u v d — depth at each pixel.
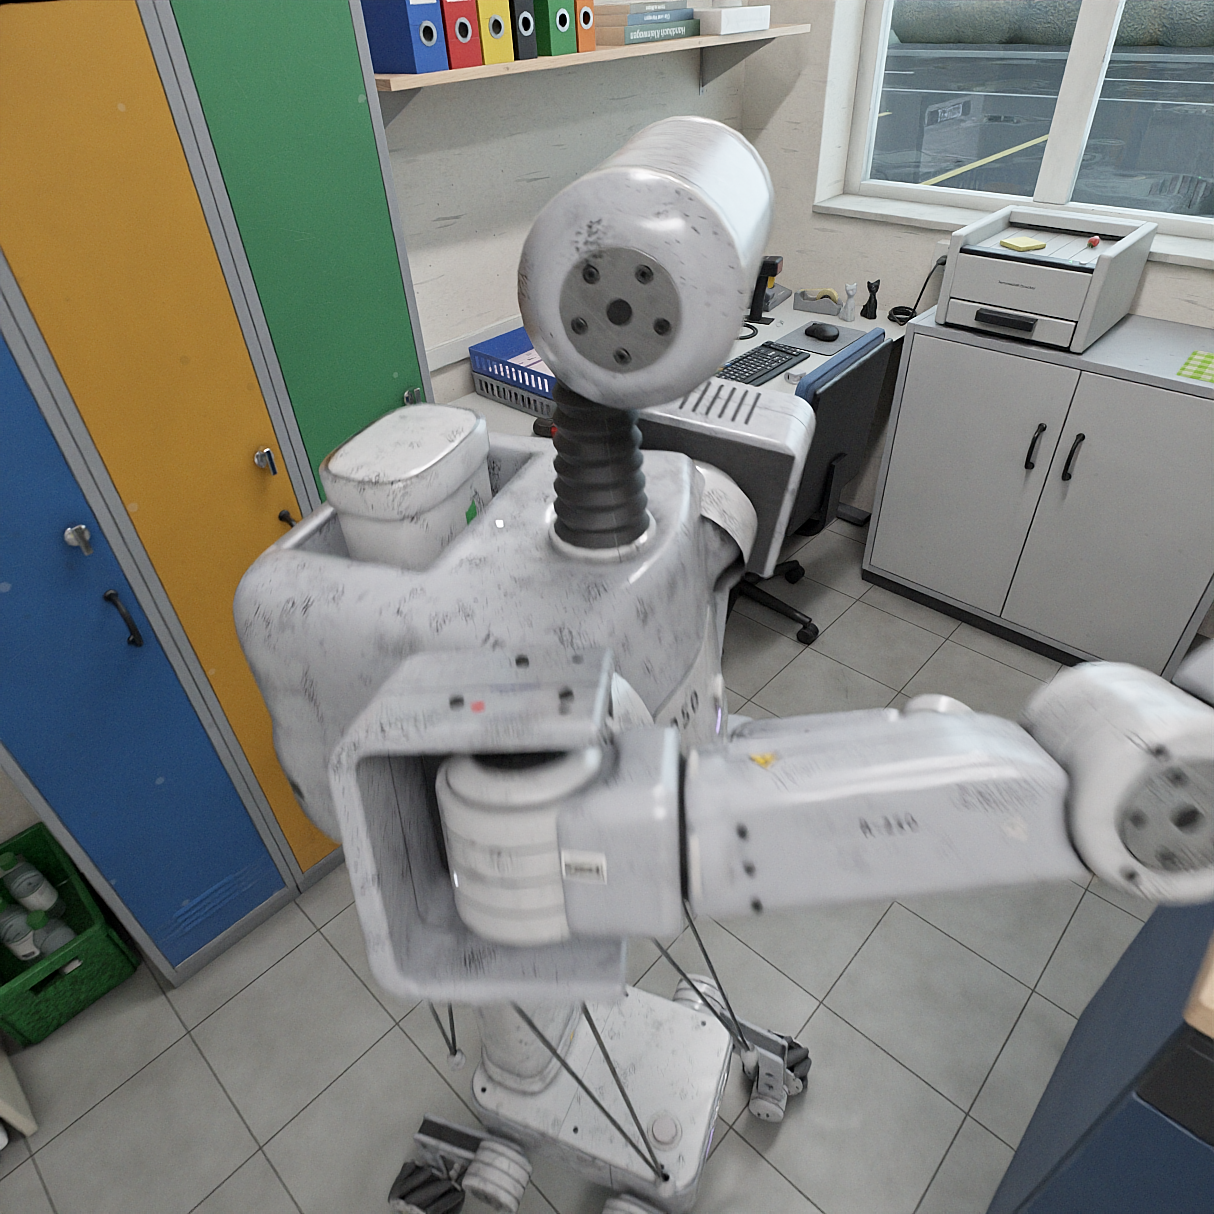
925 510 2.360
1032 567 2.212
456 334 2.115
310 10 1.109
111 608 1.244
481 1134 1.197
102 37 0.956
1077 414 1.941
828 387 1.789
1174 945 0.889
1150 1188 0.744
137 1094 1.506
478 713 0.404
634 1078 1.175
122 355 1.113
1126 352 1.897
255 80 1.095
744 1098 1.453
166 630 1.325
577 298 0.381
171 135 1.050
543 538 0.589
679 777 0.426
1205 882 0.370
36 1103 1.500
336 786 0.407
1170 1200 0.733
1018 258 1.878
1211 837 0.364
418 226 1.909
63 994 1.580
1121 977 1.175
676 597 0.578
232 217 1.145
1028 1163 1.067
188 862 1.548
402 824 0.468
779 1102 1.370
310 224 1.230
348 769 0.403
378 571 0.559
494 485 0.724
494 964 0.460
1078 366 1.888
